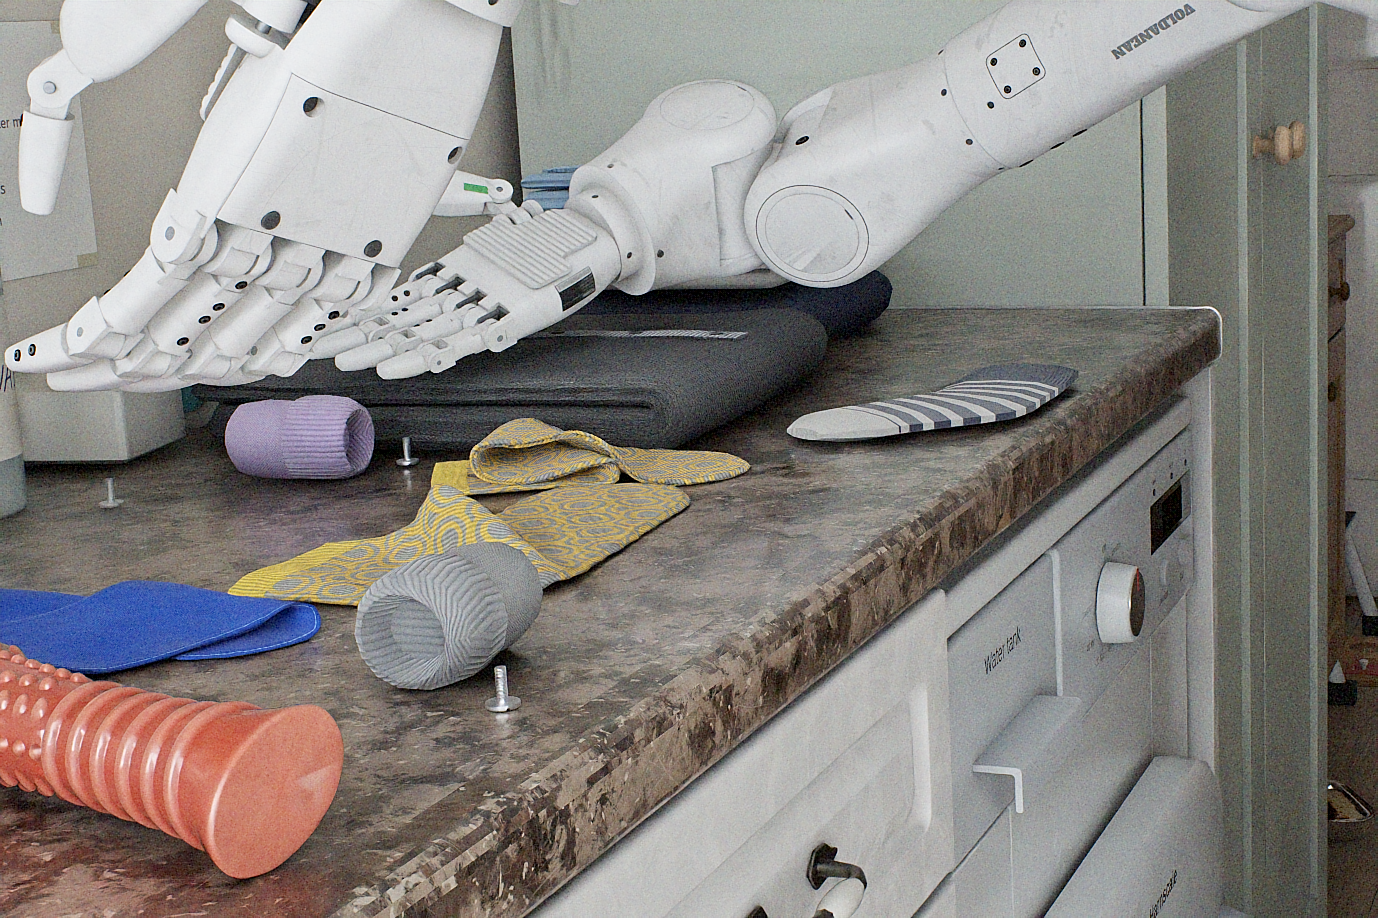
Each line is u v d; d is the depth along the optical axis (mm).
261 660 799
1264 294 1970
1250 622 1956
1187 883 1404
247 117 577
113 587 866
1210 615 1597
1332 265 3184
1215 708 1616
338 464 1105
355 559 932
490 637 750
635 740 707
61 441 1189
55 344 617
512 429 1103
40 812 650
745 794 800
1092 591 1314
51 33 1312
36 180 584
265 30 580
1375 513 4048
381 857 598
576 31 1762
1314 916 2366
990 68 1139
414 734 703
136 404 1192
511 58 1825
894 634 949
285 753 592
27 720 638
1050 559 1231
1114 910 1245
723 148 1211
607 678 752
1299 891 2315
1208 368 1561
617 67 1753
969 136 1158
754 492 1038
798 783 849
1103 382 1288
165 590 857
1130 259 1612
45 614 854
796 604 842
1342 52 3913
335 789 607
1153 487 1458
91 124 1349
